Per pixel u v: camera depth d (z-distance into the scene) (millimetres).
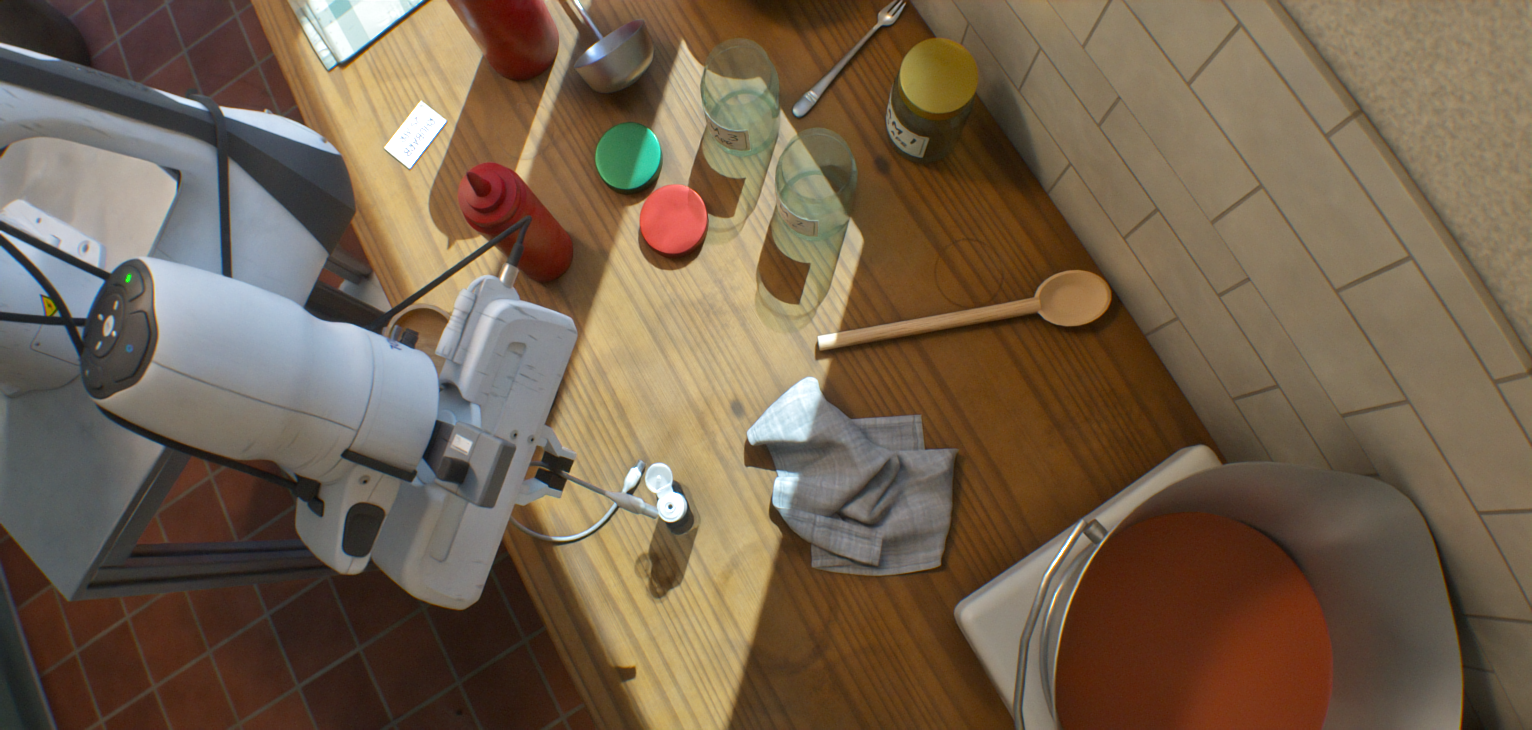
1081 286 788
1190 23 508
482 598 1687
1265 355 613
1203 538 636
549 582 794
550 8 912
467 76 906
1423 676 525
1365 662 575
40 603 1784
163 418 421
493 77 903
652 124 873
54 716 1730
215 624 1733
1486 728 546
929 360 796
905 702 740
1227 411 706
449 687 1659
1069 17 627
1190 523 639
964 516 766
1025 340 791
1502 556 464
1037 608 549
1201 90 532
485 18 783
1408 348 468
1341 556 585
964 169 829
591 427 818
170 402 417
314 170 512
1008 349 791
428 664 1672
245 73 1986
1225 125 527
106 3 2082
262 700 1692
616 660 774
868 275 818
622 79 827
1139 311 765
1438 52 364
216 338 425
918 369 796
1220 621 622
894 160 838
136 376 407
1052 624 640
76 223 918
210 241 491
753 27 882
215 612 1738
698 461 801
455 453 494
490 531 592
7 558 1814
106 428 865
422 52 918
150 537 1786
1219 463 695
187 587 1017
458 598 579
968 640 712
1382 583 556
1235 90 502
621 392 822
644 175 848
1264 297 580
